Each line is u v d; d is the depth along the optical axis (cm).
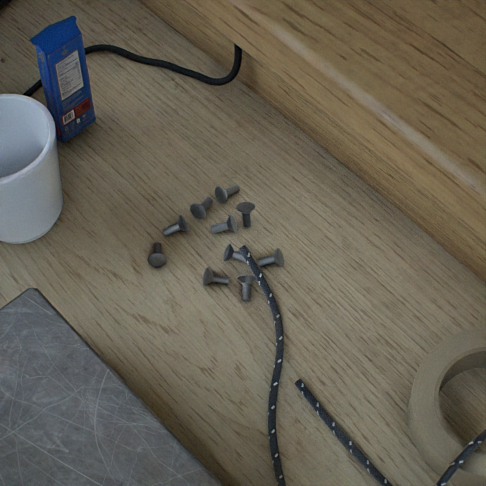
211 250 82.9
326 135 86.1
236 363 77.6
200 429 74.8
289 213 84.6
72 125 87.5
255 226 84.0
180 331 79.1
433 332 78.5
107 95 91.8
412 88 30.3
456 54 31.0
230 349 78.2
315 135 87.5
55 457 64.9
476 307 79.6
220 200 84.8
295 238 83.3
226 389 76.5
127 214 84.9
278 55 32.3
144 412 66.5
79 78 84.2
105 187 86.4
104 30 96.1
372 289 80.7
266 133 89.0
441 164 29.1
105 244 83.4
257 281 81.3
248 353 78.0
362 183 86.0
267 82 88.4
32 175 76.5
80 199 85.8
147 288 81.2
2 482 64.0
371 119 30.5
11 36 96.1
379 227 83.7
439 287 80.6
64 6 98.0
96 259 82.7
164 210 85.0
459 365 75.4
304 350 78.0
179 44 94.8
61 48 80.3
